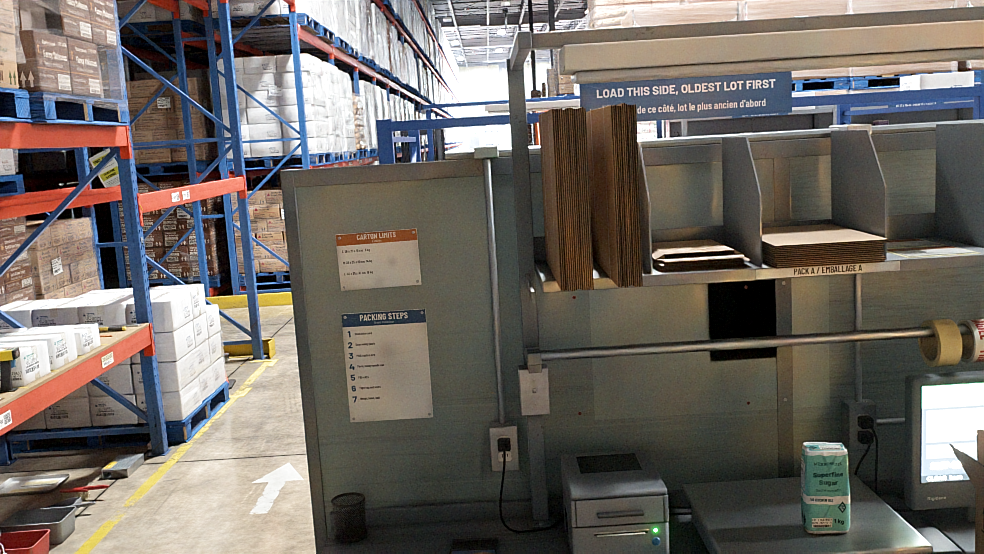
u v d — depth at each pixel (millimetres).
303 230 2237
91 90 4855
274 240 11288
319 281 2256
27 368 4229
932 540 1882
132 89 10987
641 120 3610
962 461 1781
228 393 6933
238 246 11285
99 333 5378
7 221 6529
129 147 5477
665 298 2274
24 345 4328
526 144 2125
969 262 1895
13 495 5182
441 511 2295
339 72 13586
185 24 10847
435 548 2152
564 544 2132
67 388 4520
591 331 2284
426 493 2340
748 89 3598
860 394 2289
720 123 6981
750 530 1922
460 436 2319
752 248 1953
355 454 2322
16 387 4179
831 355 2302
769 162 2229
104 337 5247
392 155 3621
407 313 2268
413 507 2301
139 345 5457
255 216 11231
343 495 2267
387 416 2305
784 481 2172
